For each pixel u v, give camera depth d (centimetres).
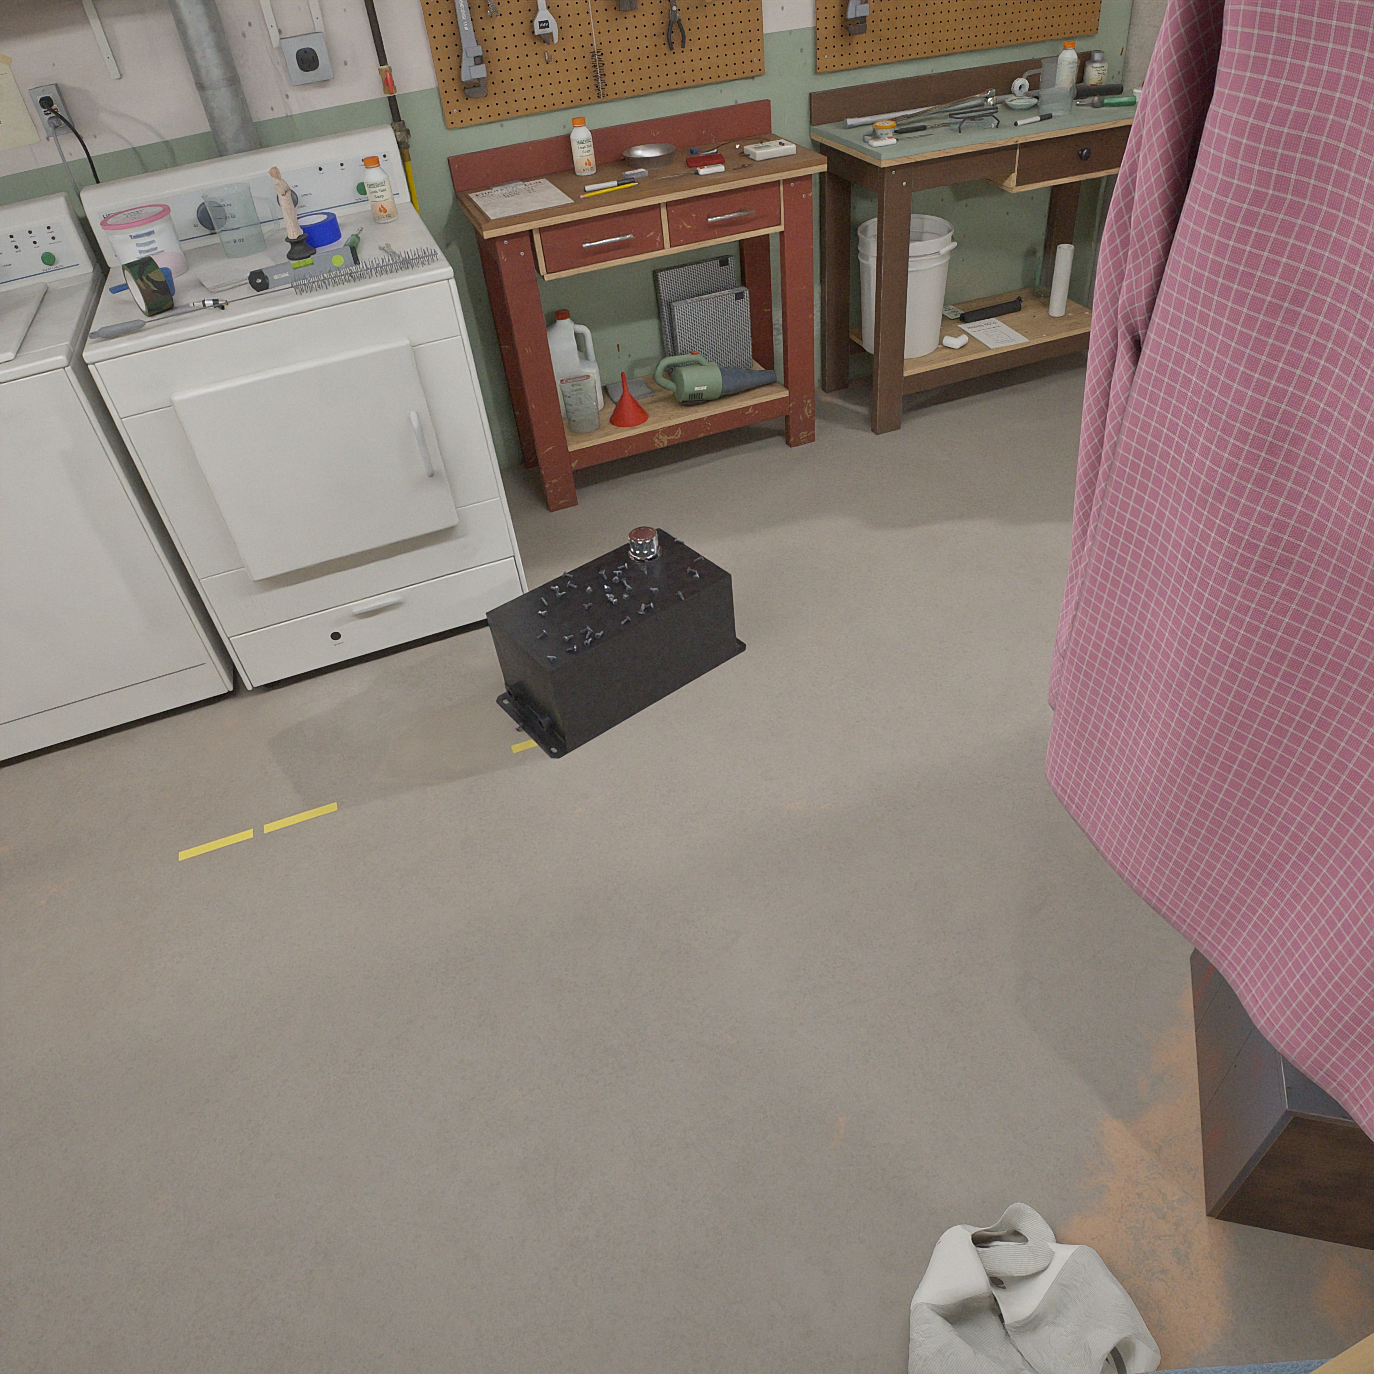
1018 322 326.8
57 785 226.2
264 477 207.0
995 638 236.6
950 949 174.3
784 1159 149.3
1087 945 172.2
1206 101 46.6
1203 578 54.3
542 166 267.6
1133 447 56.3
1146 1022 160.3
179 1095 165.0
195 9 211.8
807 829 197.8
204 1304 139.2
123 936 191.5
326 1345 134.2
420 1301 137.9
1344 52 37.9
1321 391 44.7
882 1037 162.9
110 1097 165.5
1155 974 166.7
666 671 226.8
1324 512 47.0
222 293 200.3
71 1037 175.0
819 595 255.3
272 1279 141.4
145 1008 178.6
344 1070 166.4
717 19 260.0
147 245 205.2
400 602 241.4
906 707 221.5
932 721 217.5
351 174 231.8
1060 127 270.0
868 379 347.8
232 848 206.9
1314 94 39.8
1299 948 58.1
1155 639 60.1
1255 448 48.6
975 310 329.0
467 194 259.9
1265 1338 124.5
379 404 206.7
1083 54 301.3
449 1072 164.7
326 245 218.8
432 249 208.2
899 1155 148.1
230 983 181.4
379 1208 148.4
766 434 323.2
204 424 195.8
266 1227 147.3
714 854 195.1
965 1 279.6
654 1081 160.6
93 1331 137.0
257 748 229.9
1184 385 51.4
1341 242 41.4
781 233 272.3
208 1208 150.0
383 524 223.6
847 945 176.9
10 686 219.0
